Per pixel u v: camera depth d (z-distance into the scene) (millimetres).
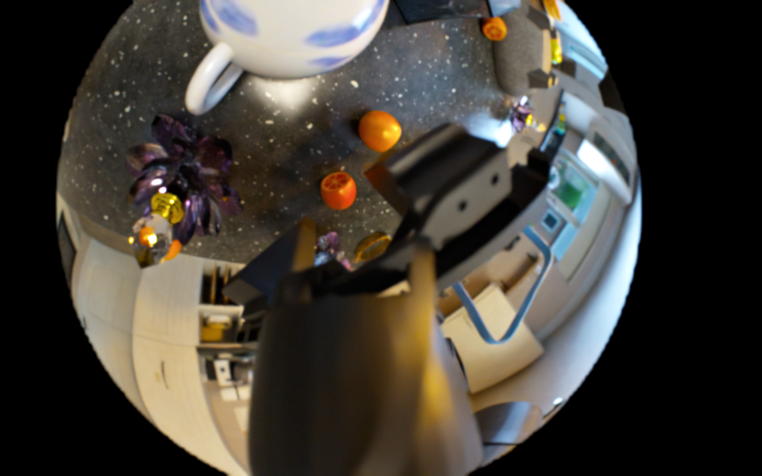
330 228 200
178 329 464
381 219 236
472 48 106
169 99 53
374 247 287
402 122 144
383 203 213
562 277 689
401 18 76
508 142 1138
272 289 71
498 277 1326
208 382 508
